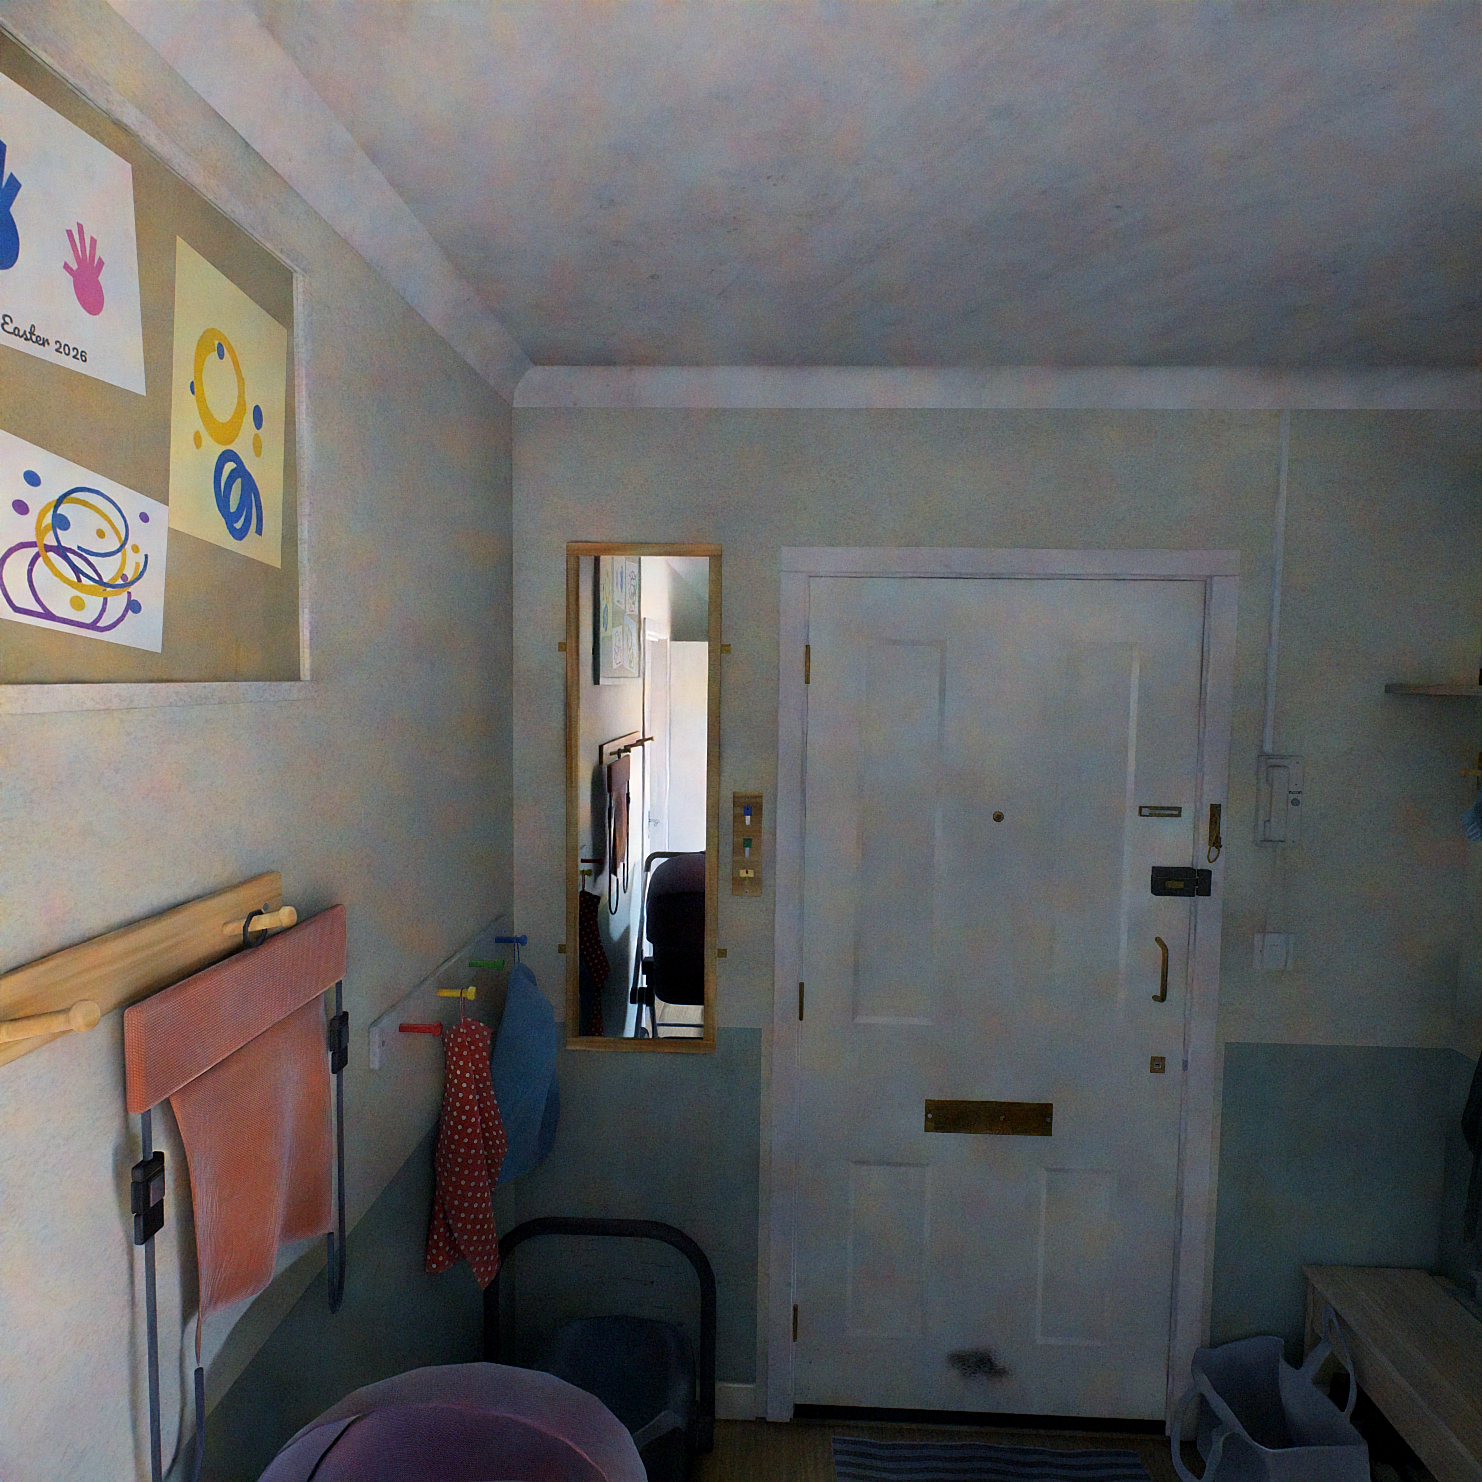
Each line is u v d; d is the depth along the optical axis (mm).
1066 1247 2221
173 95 945
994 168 1236
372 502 1418
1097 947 2169
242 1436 1110
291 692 1151
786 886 2169
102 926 866
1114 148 1186
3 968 756
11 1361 770
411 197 1334
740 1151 2232
